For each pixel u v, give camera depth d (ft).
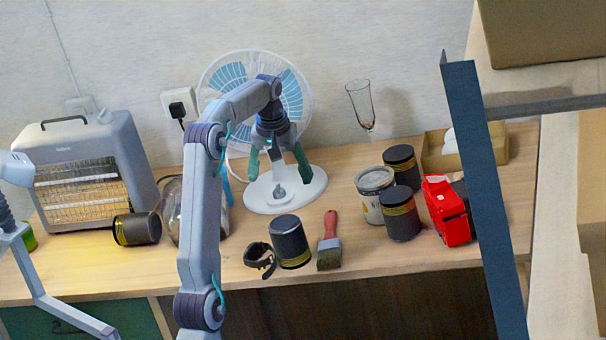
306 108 8.753
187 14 9.476
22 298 8.945
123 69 9.871
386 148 9.523
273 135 7.566
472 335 10.496
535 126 9.195
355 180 8.494
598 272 4.155
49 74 10.055
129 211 9.362
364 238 8.438
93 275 8.969
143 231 9.033
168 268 8.777
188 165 6.834
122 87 9.965
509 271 3.715
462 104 3.448
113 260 9.091
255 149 7.860
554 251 4.866
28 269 7.661
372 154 9.497
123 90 9.979
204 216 6.793
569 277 4.681
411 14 9.064
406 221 8.168
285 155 9.876
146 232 9.028
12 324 9.207
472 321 10.414
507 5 3.519
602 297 4.207
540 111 3.415
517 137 9.120
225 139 6.866
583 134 4.568
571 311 4.488
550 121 5.832
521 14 3.523
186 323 6.804
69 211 9.497
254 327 10.583
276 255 8.348
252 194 9.287
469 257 7.883
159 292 8.600
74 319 7.437
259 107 7.386
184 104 9.791
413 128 9.576
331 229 8.562
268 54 8.631
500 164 8.802
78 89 10.071
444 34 9.090
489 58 3.631
